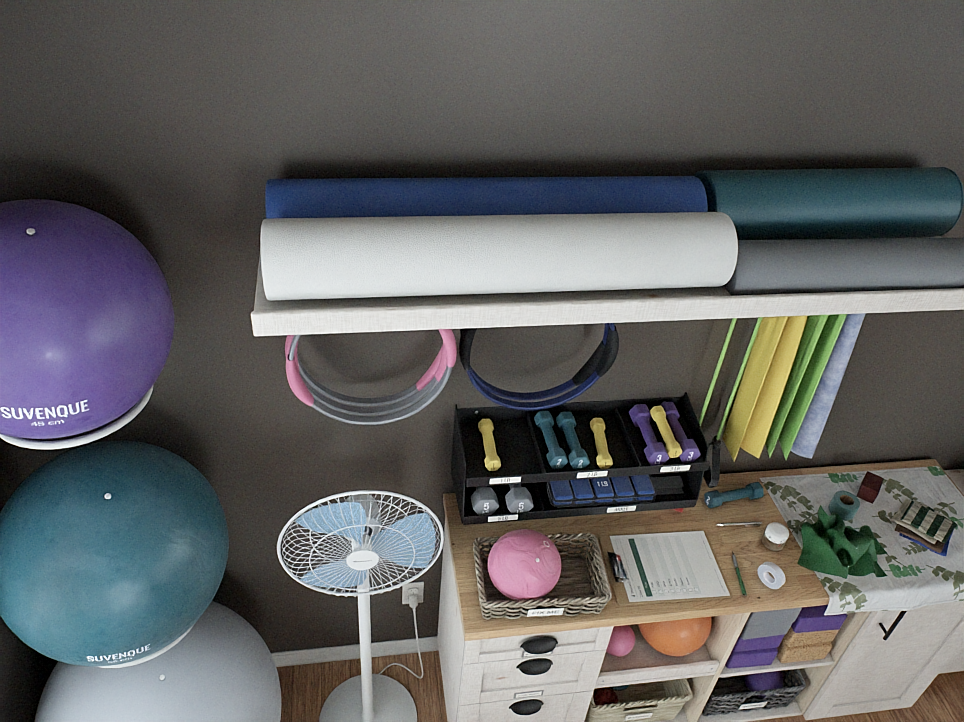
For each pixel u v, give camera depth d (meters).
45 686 2.133
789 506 2.398
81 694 2.007
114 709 1.973
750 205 1.697
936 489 2.495
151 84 1.509
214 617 2.237
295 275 1.432
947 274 1.679
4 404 1.346
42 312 1.311
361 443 2.190
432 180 1.620
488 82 1.605
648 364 2.165
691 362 2.185
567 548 2.176
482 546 2.133
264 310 1.491
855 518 2.379
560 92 1.641
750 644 2.384
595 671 2.259
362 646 2.356
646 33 1.590
